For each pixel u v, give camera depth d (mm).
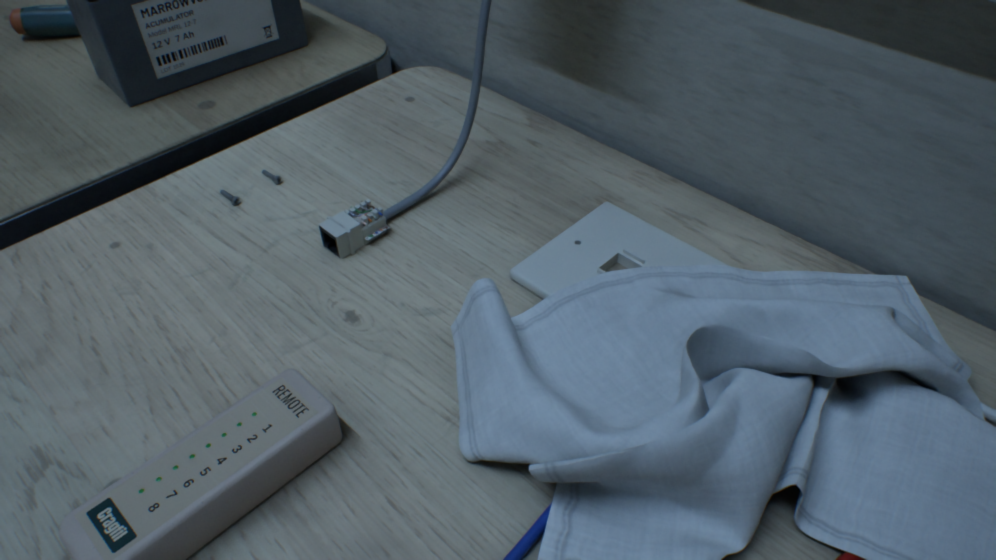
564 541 277
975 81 326
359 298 384
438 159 479
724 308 336
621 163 475
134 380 344
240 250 412
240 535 286
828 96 377
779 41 381
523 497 298
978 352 355
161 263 405
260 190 454
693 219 432
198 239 420
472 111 438
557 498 290
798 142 402
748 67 401
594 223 418
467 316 349
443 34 571
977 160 341
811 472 302
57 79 561
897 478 291
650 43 438
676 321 343
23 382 343
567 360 350
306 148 489
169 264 404
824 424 313
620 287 376
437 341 361
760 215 444
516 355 313
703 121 439
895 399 300
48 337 364
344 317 374
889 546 275
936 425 293
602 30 459
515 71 534
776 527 288
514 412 297
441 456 313
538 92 528
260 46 573
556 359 351
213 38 544
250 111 526
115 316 375
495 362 316
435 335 364
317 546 283
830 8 354
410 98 538
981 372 346
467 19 543
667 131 463
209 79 560
